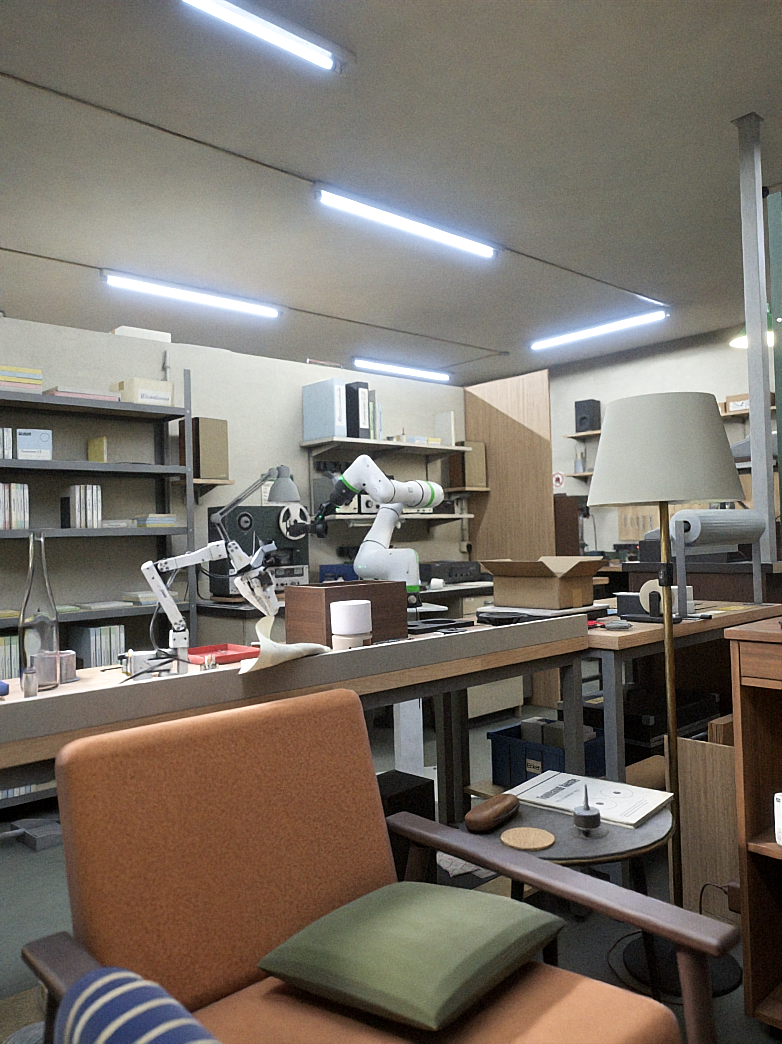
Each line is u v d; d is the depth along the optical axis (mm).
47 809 3287
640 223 4136
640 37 2571
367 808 1445
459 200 3785
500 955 1092
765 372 3054
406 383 5034
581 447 7398
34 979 1998
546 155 3358
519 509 5049
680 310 5815
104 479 3697
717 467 1845
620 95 2911
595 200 3831
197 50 2570
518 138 3206
